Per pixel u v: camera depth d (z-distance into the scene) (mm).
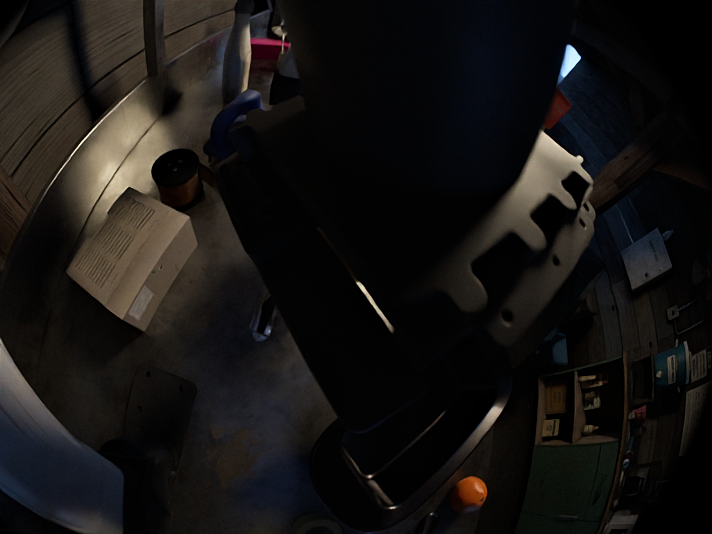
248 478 206
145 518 78
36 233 152
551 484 808
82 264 182
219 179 81
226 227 309
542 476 921
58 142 196
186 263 277
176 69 321
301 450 234
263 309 219
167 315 249
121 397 197
